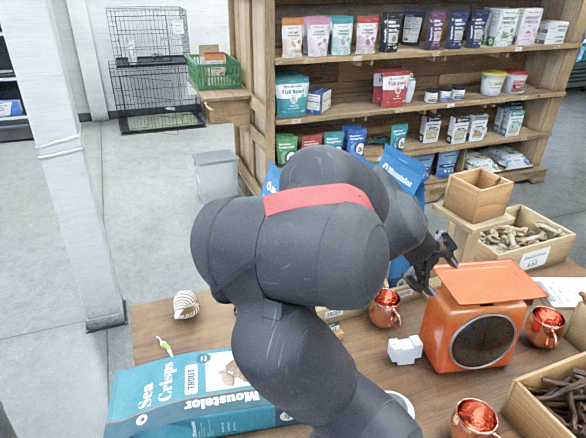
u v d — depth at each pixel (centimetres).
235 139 360.2
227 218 44.4
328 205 42.0
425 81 342.9
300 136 327.1
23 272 262.1
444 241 97.2
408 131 360.6
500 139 349.3
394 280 134.5
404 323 129.5
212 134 477.3
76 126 174.0
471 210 116.6
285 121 273.5
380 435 56.7
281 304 43.1
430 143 338.8
